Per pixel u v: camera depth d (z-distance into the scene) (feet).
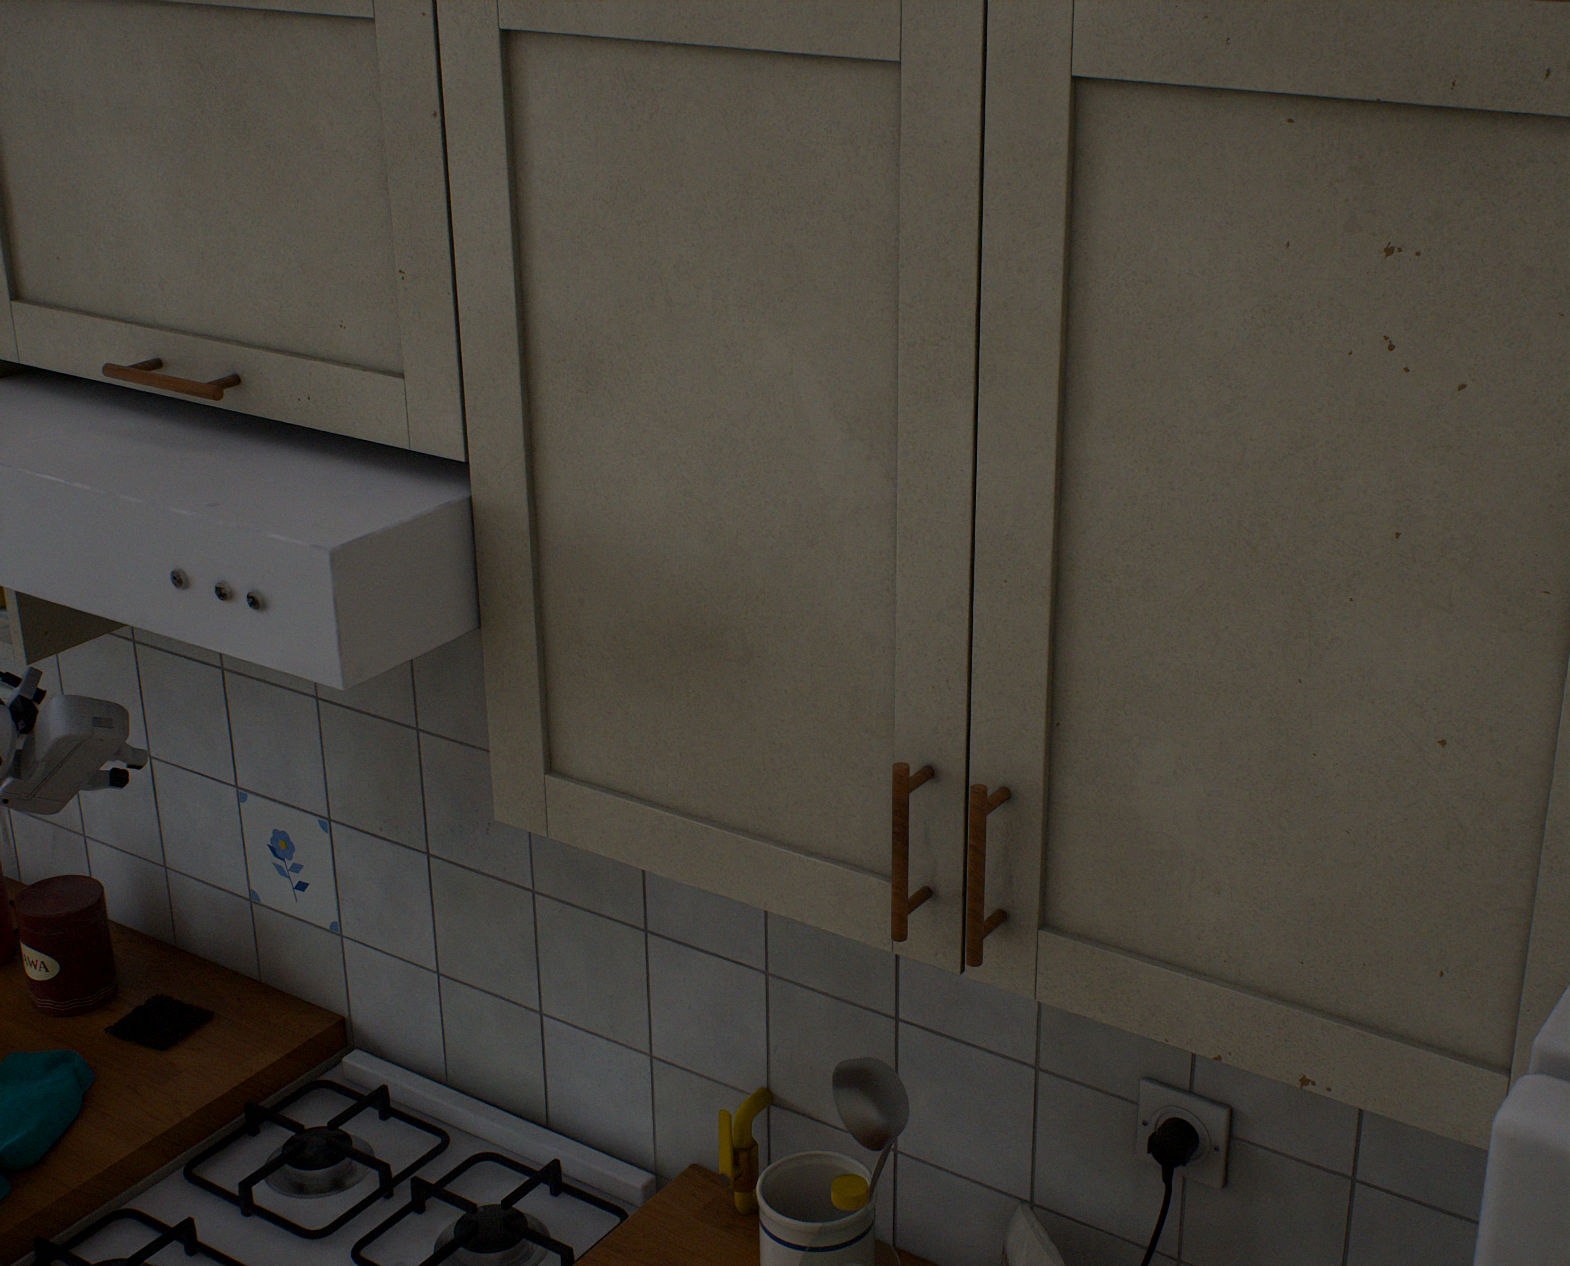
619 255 4.996
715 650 5.230
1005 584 4.661
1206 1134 6.101
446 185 5.198
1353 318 4.055
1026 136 4.283
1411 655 4.213
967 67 4.306
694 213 4.836
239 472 5.677
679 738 5.395
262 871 8.265
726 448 5.005
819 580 4.979
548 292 5.155
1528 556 4.016
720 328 4.901
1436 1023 4.450
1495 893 4.279
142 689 8.316
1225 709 4.487
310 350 5.686
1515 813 4.199
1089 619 4.602
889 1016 6.688
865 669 4.989
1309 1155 5.968
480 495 5.470
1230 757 4.518
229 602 5.406
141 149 5.800
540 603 5.514
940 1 4.292
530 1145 7.656
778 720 5.190
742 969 6.977
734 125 4.698
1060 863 4.857
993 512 4.618
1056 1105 6.421
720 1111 6.905
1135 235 4.250
